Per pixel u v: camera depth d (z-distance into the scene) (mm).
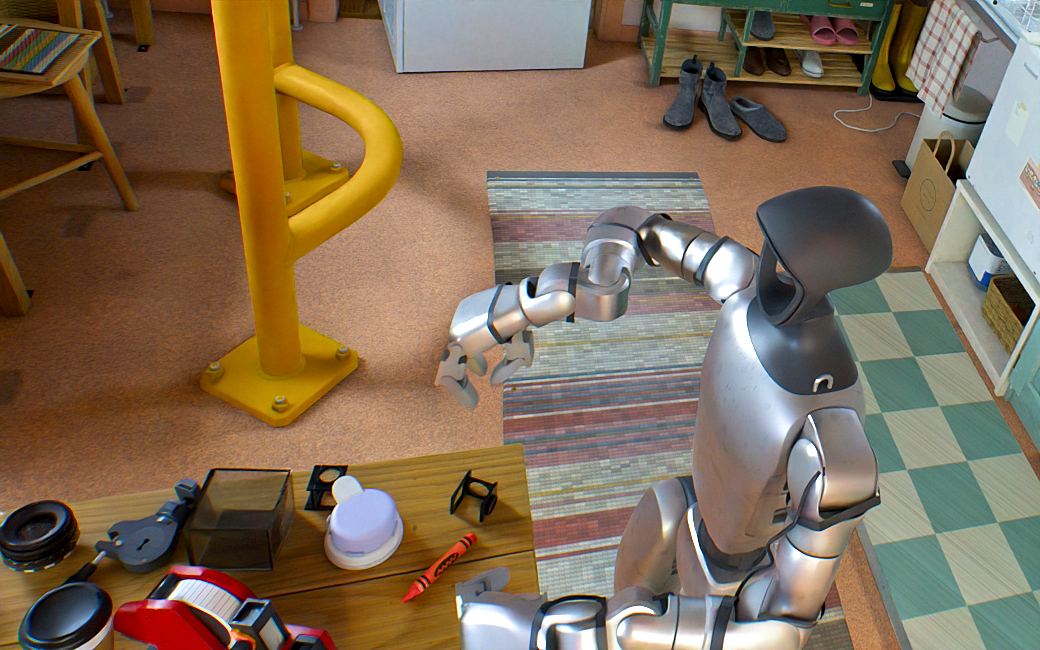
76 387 1945
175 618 862
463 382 1063
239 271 2301
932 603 2058
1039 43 2534
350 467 1153
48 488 1767
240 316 2195
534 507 1993
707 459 1073
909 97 3973
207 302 2202
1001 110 2638
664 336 2492
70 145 2231
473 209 2705
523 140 3034
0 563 966
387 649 996
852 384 985
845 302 2799
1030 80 2514
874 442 2388
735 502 1024
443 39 3148
